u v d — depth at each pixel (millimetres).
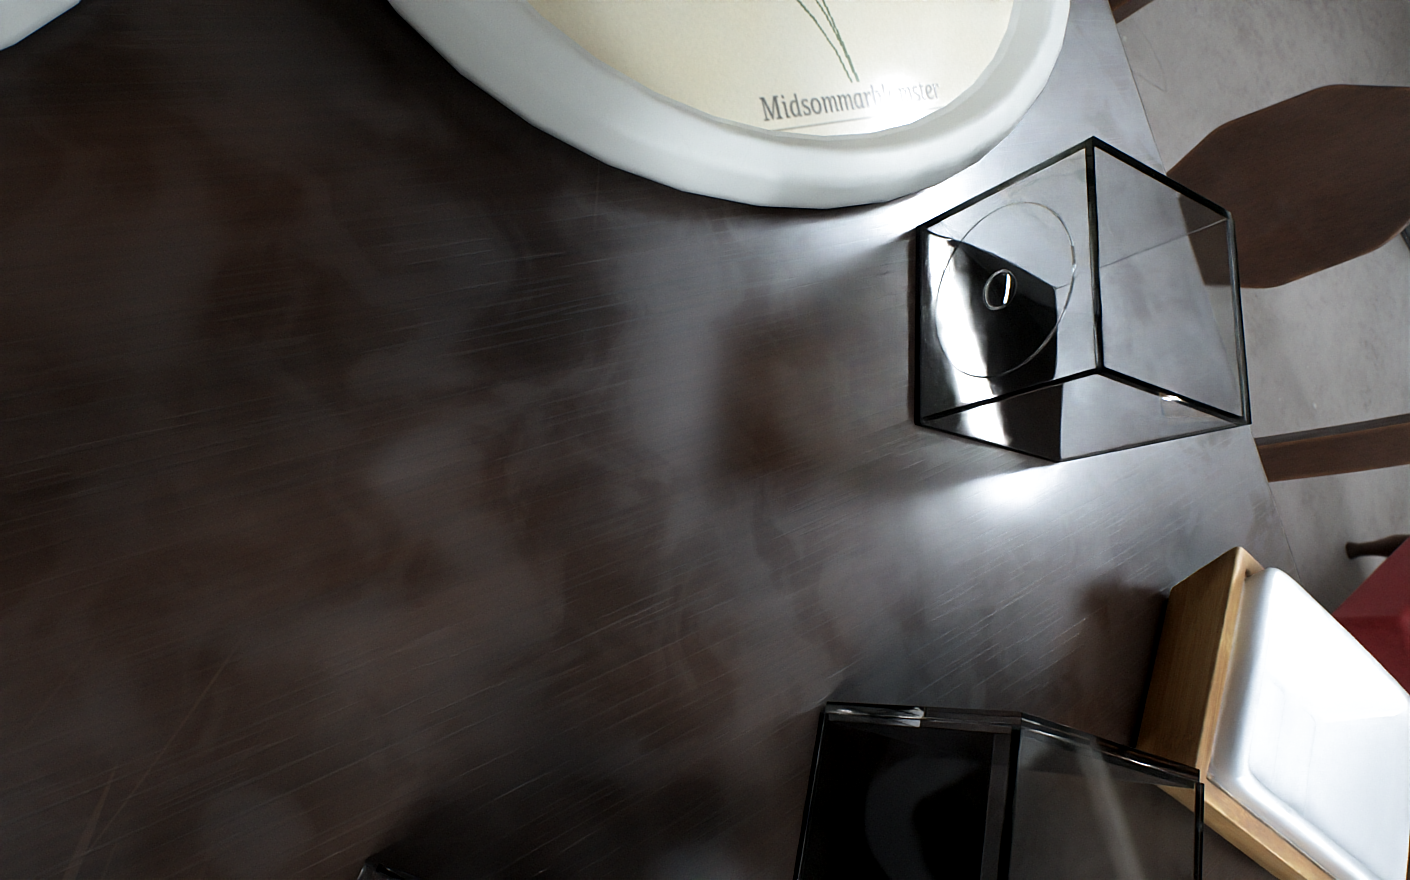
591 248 278
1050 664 353
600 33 283
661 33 295
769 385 305
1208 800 331
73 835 188
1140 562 394
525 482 254
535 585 250
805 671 292
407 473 237
